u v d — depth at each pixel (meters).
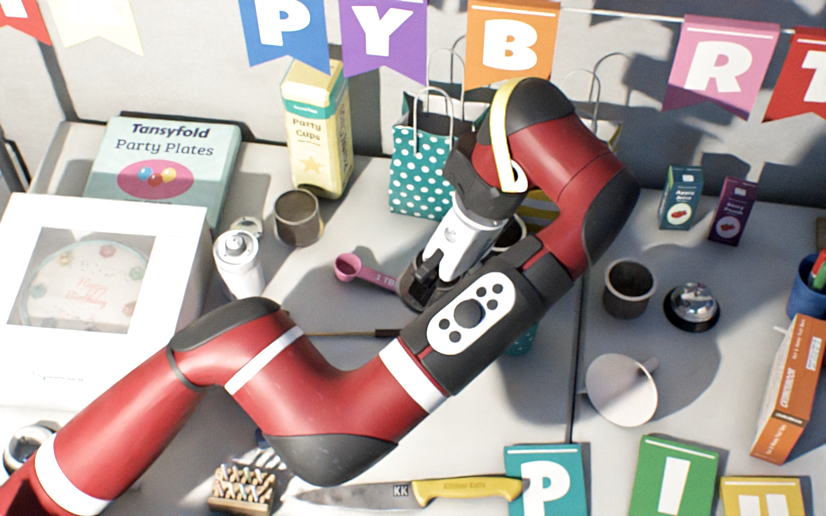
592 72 1.584
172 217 1.639
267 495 1.486
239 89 1.835
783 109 1.343
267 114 1.873
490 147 1.274
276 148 1.889
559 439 1.569
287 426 1.194
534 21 1.287
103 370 1.487
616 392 1.600
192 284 1.618
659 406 1.600
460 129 1.738
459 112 1.706
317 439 1.186
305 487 1.525
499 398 1.607
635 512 1.499
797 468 1.543
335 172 1.761
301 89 1.631
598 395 1.596
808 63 1.277
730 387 1.618
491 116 1.256
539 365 1.639
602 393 1.597
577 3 1.586
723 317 1.689
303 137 1.708
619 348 1.657
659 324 1.682
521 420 1.586
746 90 1.326
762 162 1.787
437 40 1.683
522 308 1.195
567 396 1.609
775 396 1.470
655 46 1.628
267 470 1.540
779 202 1.857
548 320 1.686
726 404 1.602
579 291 1.724
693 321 1.663
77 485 1.271
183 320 1.583
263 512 1.480
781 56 1.608
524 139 1.235
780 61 1.615
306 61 1.399
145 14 1.731
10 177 1.700
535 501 1.504
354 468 1.204
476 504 1.511
